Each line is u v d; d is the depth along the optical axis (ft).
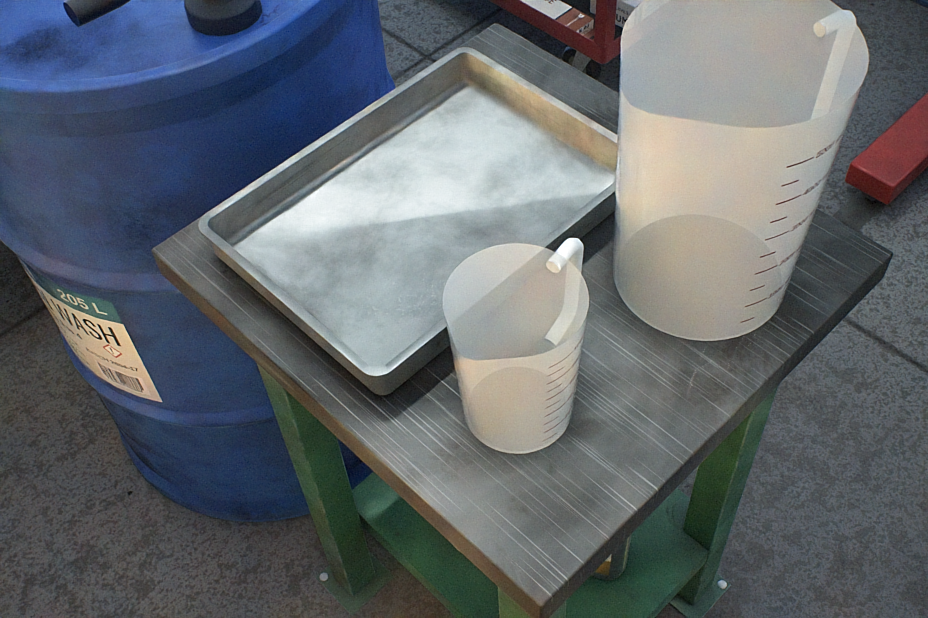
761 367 3.087
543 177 3.597
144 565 5.638
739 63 3.013
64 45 3.647
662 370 3.097
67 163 3.664
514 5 7.661
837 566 5.450
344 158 3.676
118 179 3.719
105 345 4.634
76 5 3.258
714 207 2.672
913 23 8.130
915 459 5.810
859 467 5.796
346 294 3.320
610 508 2.830
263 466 5.347
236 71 3.499
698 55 3.002
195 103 3.523
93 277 4.163
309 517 5.767
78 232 3.972
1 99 3.419
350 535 5.022
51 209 3.900
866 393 6.088
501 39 4.085
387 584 5.506
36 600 5.544
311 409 3.179
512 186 3.578
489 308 2.927
